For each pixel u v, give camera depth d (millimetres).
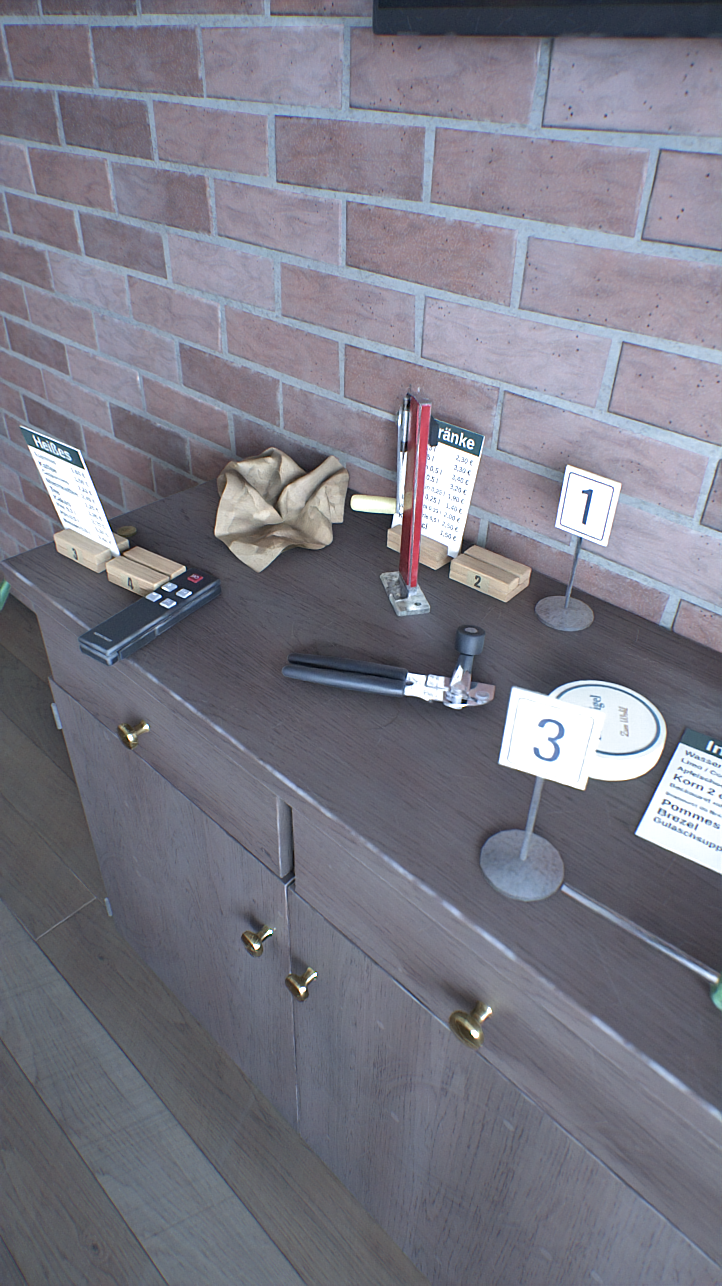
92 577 945
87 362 1520
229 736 733
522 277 831
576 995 537
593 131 723
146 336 1349
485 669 816
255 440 1259
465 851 631
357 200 934
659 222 713
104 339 1444
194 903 1052
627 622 887
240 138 1018
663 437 797
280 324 1111
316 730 740
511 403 901
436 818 658
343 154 919
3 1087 1293
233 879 916
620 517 866
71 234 1377
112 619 841
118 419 1530
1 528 2239
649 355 770
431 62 799
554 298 814
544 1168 688
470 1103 734
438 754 717
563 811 666
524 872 606
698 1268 588
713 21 566
